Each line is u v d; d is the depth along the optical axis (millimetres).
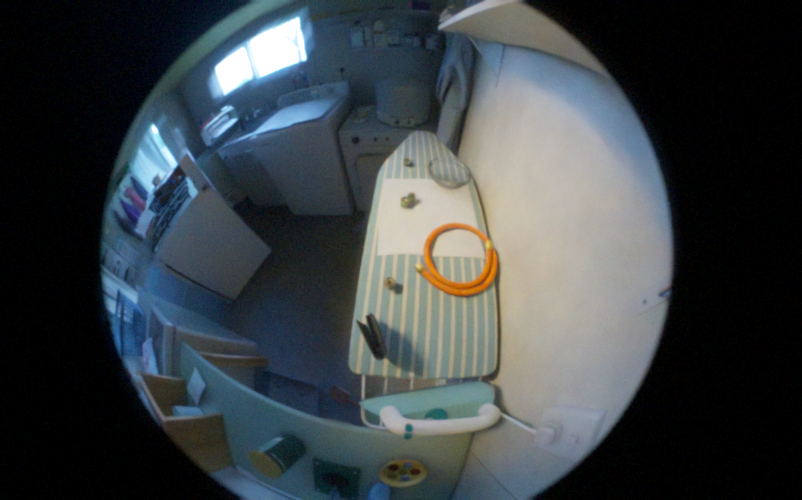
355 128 941
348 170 1216
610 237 107
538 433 96
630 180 55
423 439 325
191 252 744
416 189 561
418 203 534
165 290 1288
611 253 105
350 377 1037
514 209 373
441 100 628
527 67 166
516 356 292
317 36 603
